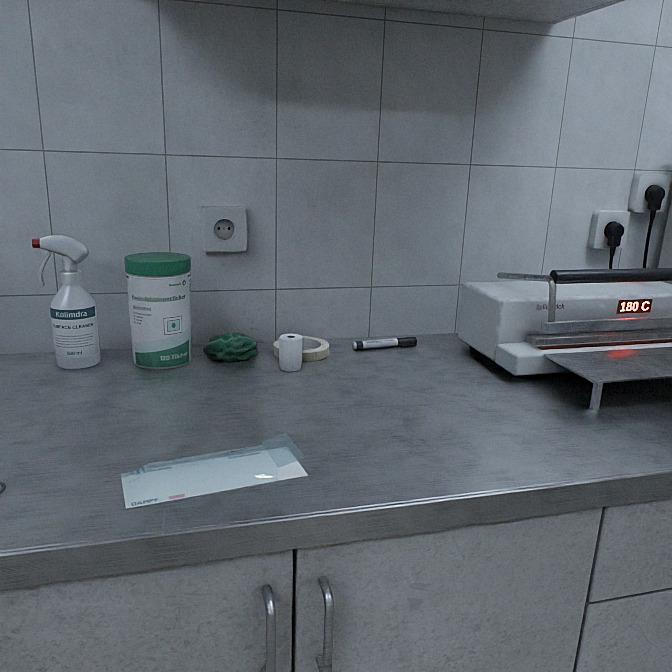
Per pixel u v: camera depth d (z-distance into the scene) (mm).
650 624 845
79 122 1019
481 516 676
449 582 727
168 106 1047
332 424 830
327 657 663
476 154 1219
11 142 1002
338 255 1204
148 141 1055
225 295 1168
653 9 1229
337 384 977
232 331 1110
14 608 590
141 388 934
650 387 1011
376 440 788
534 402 931
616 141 1293
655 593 831
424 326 1300
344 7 1076
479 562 730
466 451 766
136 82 1024
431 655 753
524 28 1171
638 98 1277
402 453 755
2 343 1087
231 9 1030
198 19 1021
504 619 768
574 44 1206
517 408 906
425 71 1145
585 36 1208
